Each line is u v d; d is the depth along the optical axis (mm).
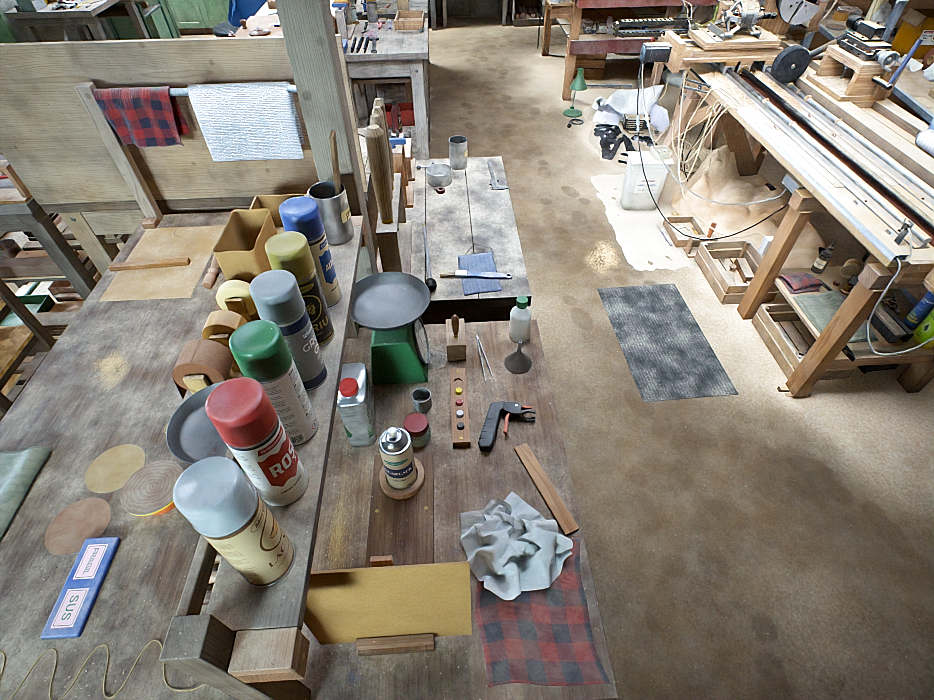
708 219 3243
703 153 3904
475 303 1509
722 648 1609
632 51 4370
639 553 1817
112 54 1523
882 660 1583
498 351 1347
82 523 1058
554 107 4559
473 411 1213
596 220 3296
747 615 1674
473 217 1794
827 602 1699
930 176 1955
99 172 1788
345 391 1015
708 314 2674
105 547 1009
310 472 703
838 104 2402
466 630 850
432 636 844
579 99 4681
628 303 2734
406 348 1177
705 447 2116
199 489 1111
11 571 993
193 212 1939
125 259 1690
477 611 908
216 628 525
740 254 2960
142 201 1779
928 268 1691
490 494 1065
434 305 1505
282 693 700
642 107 4259
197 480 1126
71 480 1129
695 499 1957
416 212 1820
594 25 4342
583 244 3115
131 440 1200
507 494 1065
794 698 1517
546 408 1217
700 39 2772
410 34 3316
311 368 775
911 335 2123
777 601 1703
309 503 671
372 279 1225
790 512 1918
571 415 2234
